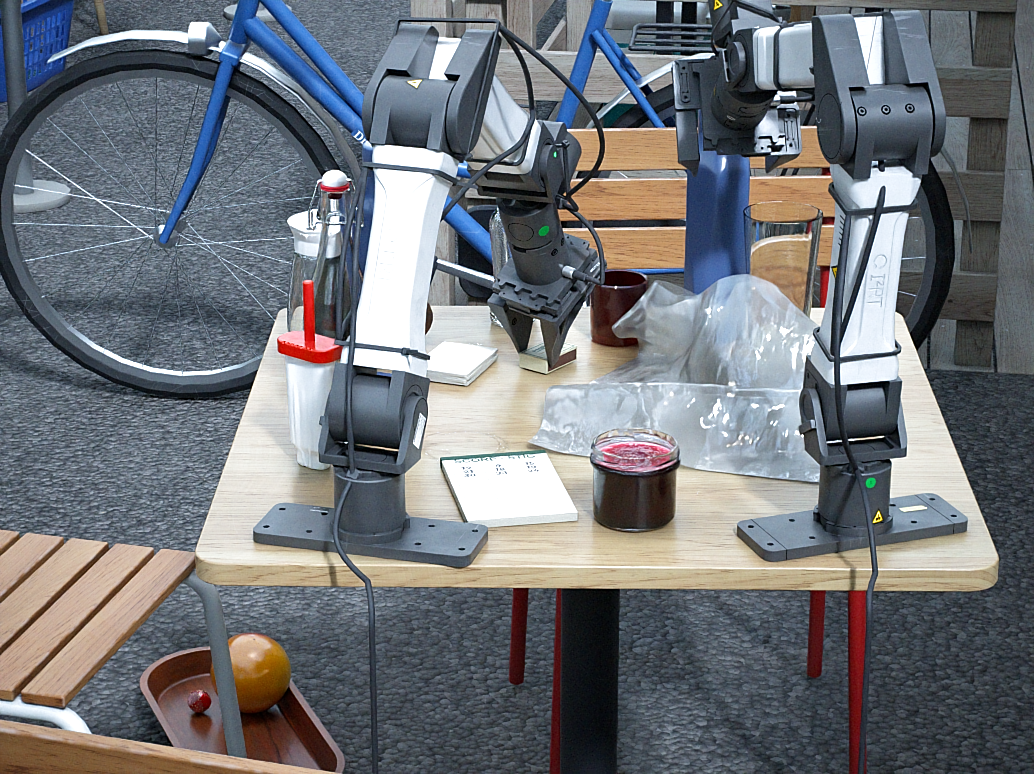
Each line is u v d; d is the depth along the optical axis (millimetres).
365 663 3526
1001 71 4475
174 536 3950
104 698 3424
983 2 4436
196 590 2790
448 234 4760
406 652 3559
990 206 4566
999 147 4544
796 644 3582
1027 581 3786
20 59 5660
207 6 7938
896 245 2029
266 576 2088
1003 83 4482
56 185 5844
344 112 4220
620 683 3467
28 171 5755
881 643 3585
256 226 5593
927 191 4155
